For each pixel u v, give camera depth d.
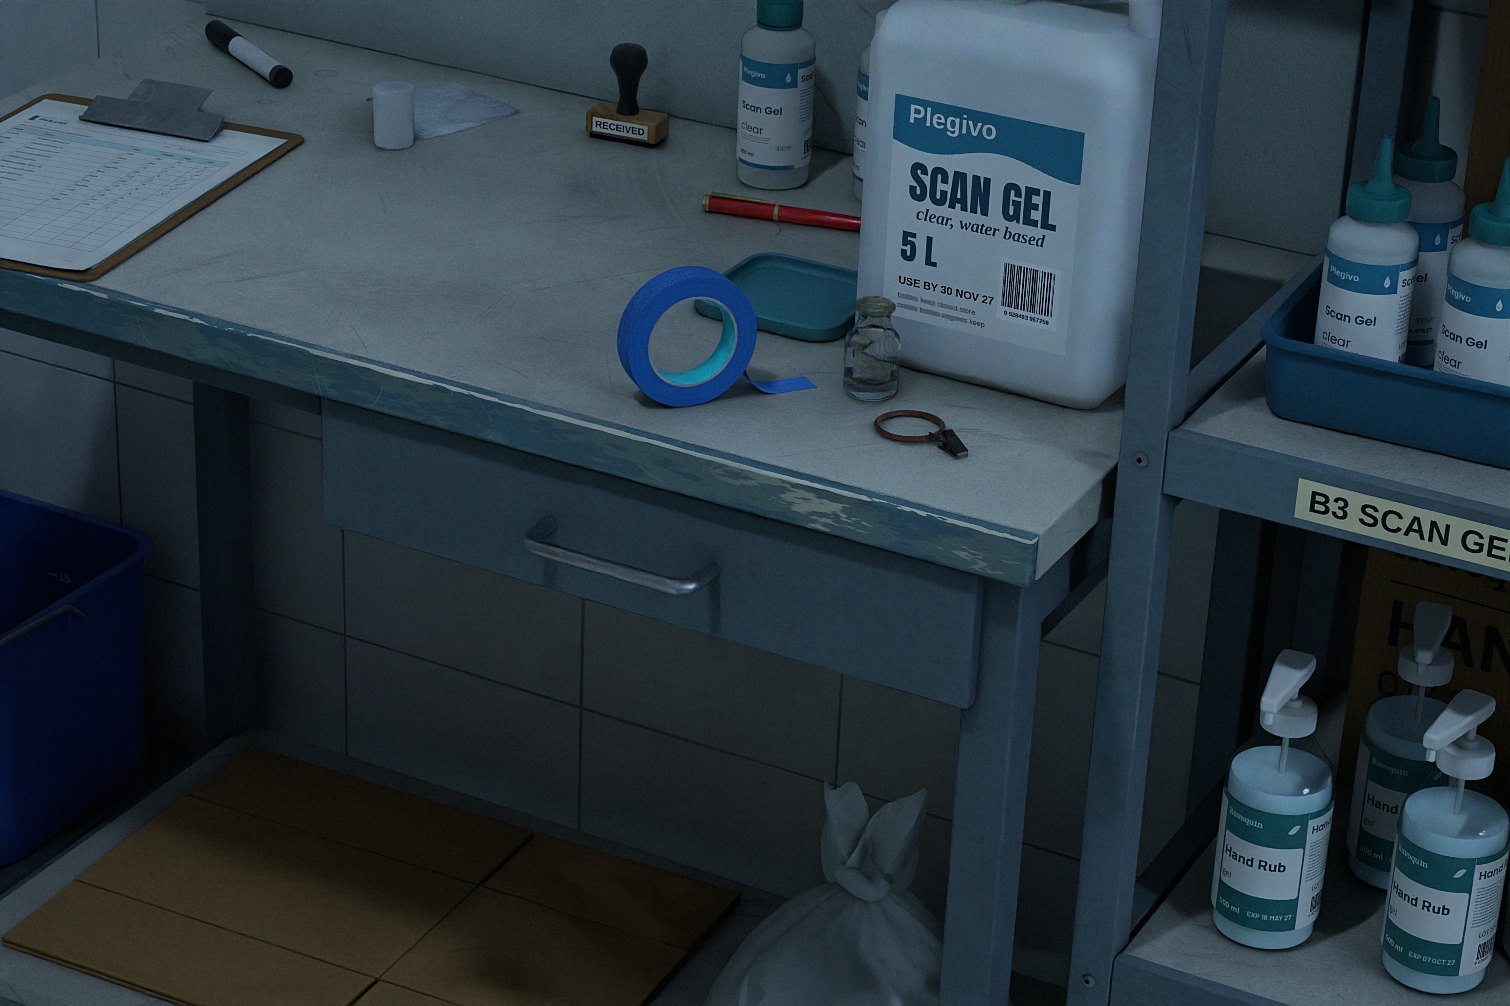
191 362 2.266
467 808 2.932
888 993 2.461
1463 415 1.977
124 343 2.289
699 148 2.550
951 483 2.030
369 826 2.880
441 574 2.931
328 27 2.742
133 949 2.696
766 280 2.303
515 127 2.576
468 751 2.994
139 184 2.420
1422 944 2.136
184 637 3.112
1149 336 1.991
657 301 2.074
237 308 2.231
